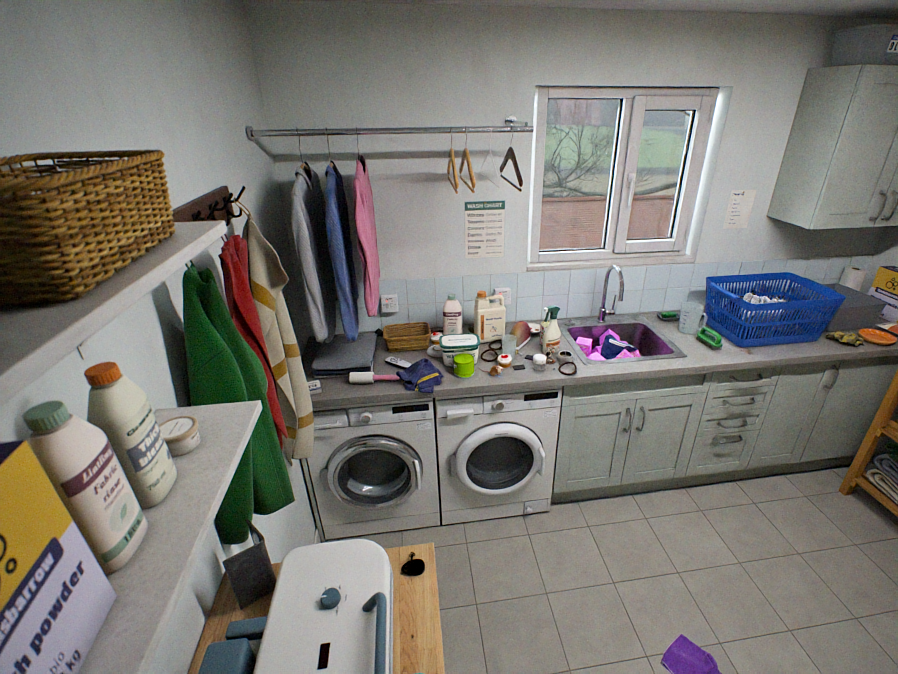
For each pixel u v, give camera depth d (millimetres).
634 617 2020
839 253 2758
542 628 1979
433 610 1163
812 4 1899
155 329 1016
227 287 1216
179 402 1095
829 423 2559
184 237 735
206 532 725
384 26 1896
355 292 2203
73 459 573
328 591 1042
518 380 2068
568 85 2109
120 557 647
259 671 909
